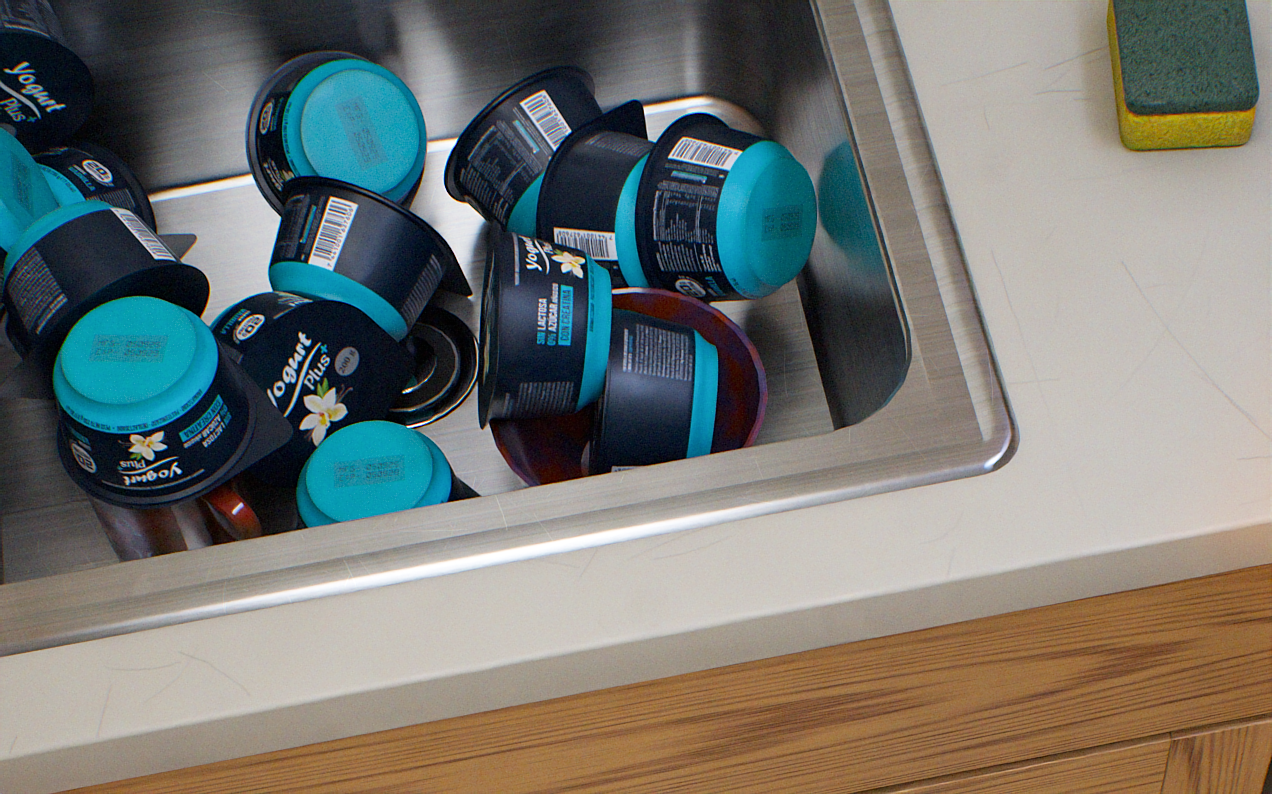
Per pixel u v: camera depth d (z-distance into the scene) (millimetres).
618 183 1318
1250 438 1122
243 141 1449
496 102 1358
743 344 1314
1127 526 1102
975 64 1243
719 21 1435
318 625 1095
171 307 1221
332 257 1328
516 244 1239
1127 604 1160
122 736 1074
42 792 1099
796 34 1324
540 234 1339
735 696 1163
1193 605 1172
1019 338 1156
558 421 1351
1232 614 1186
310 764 1143
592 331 1238
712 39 1447
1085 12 1258
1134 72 1192
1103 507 1107
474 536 1111
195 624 1099
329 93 1350
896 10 1264
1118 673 1213
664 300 1335
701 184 1296
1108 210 1192
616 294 1334
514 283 1224
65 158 1362
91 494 1241
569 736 1165
